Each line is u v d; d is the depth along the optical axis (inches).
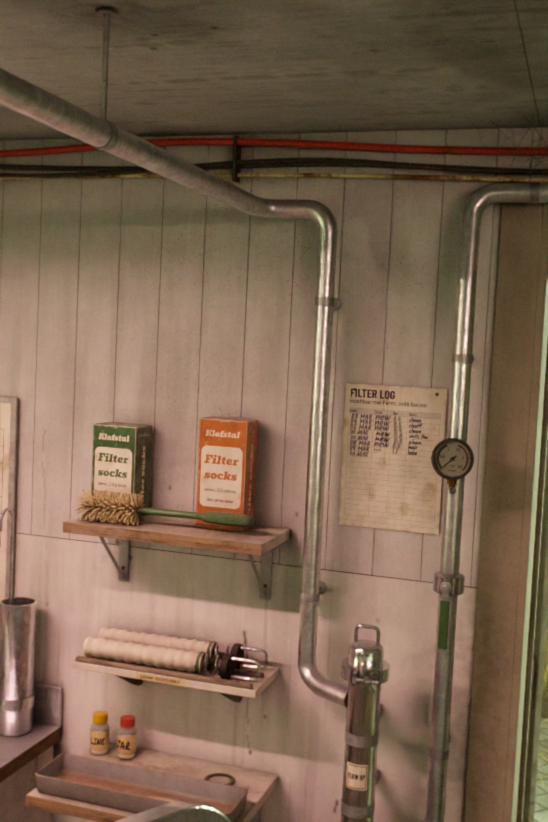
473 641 77.03
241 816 74.78
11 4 51.86
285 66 60.83
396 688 79.15
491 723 76.54
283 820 82.75
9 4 51.88
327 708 81.06
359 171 78.06
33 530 88.97
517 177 73.45
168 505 84.63
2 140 88.07
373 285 78.14
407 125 74.94
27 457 88.83
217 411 82.80
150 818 43.17
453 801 78.12
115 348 85.54
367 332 78.47
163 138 83.21
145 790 78.10
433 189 76.30
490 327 75.44
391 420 78.03
